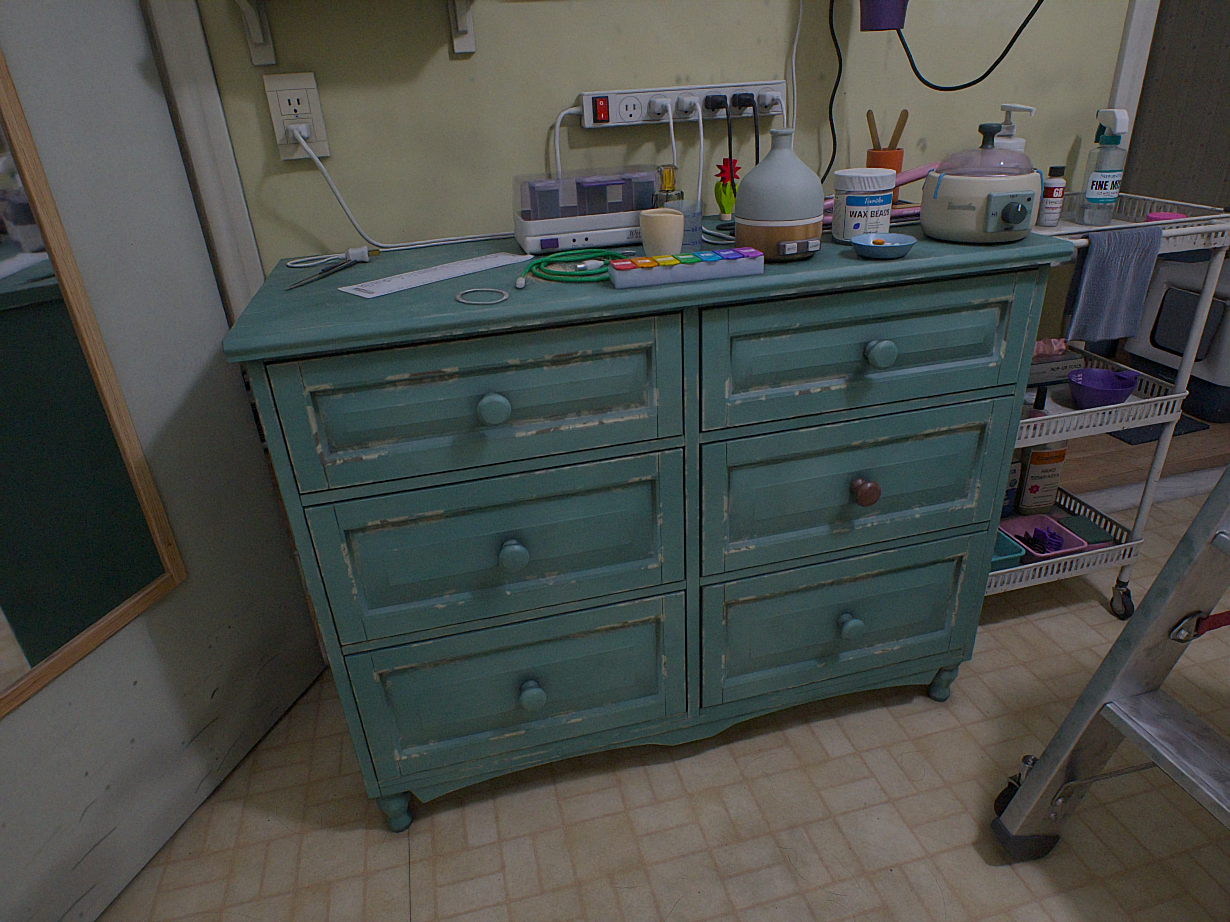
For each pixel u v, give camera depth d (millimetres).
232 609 1286
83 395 993
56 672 982
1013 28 1326
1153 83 2944
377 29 1106
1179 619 944
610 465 993
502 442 943
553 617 1076
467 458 941
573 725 1172
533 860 1148
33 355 926
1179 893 1041
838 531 1133
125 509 1067
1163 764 900
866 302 981
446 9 1116
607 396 952
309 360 846
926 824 1163
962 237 1009
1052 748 1030
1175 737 923
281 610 1402
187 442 1167
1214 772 875
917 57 1308
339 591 977
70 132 949
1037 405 1340
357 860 1162
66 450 977
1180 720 946
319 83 1117
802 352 991
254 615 1337
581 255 1057
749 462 1044
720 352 961
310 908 1096
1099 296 1143
